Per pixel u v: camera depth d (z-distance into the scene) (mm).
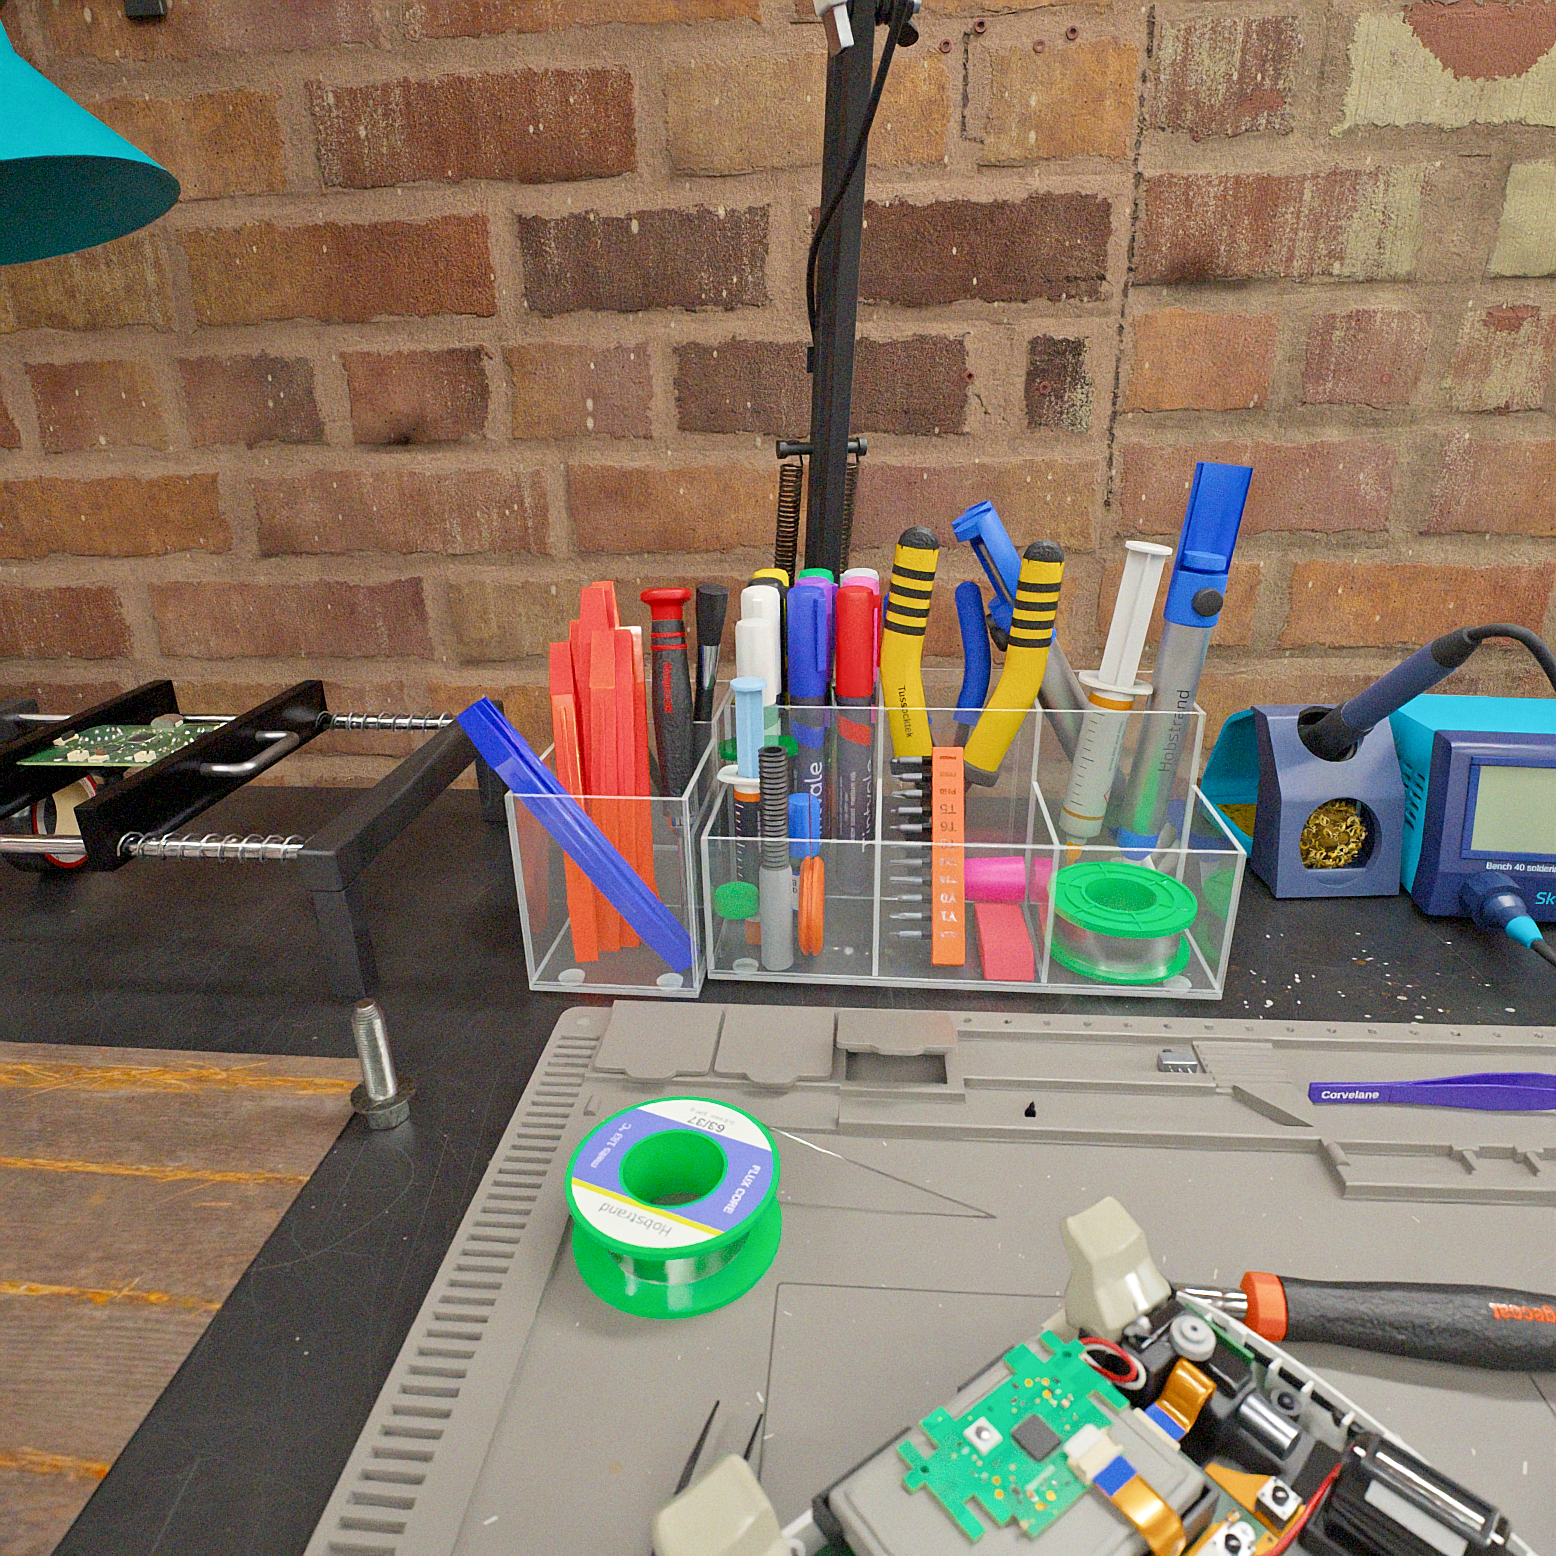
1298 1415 216
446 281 625
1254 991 396
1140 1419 209
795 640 426
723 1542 171
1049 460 635
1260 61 548
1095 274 592
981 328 611
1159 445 626
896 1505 183
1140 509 641
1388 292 585
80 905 481
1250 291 591
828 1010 371
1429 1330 236
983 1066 343
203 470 683
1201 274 589
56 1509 216
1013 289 599
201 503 691
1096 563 657
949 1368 245
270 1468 226
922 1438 195
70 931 458
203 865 520
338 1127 331
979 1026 364
